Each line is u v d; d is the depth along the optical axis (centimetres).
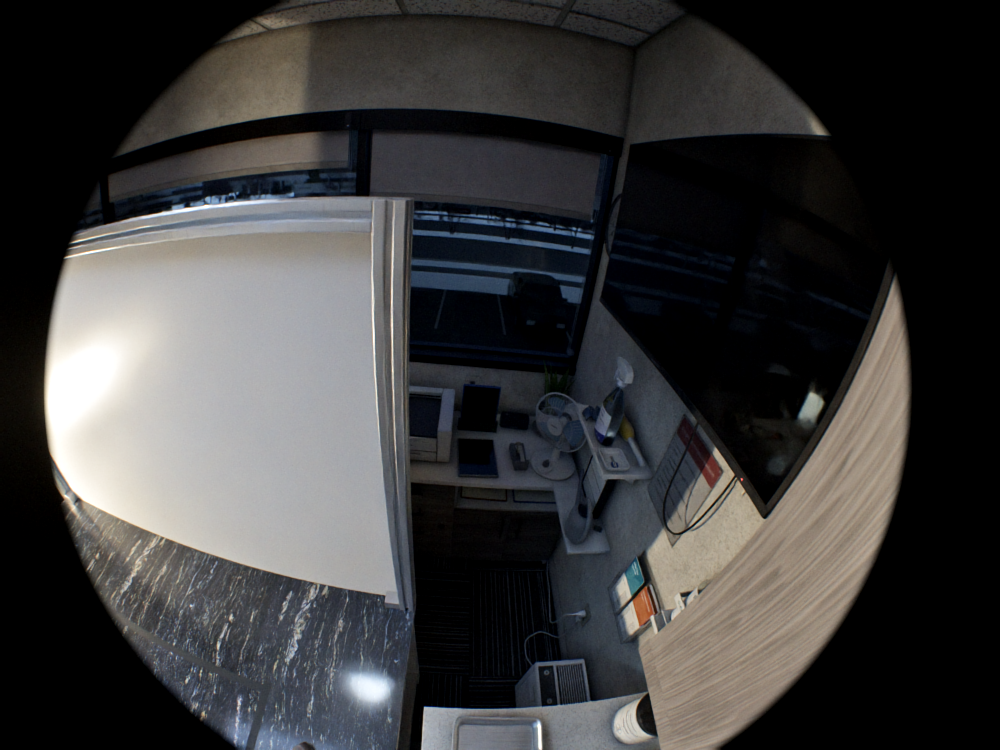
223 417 59.5
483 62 111.4
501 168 141.2
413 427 158.3
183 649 61.9
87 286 44.3
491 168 141.3
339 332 50.3
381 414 52.8
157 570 78.3
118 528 84.5
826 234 32.9
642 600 89.7
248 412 58.6
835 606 15.0
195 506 76.1
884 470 13.9
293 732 53.9
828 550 17.4
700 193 63.1
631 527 110.6
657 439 102.2
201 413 59.3
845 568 15.3
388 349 48.2
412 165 139.9
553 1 79.3
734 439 53.5
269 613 79.2
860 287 28.3
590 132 126.5
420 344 188.4
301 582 89.8
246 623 74.8
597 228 156.6
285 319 49.2
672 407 95.5
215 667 61.4
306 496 69.7
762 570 23.8
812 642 15.8
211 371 54.2
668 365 77.9
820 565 17.7
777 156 39.3
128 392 57.4
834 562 16.5
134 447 66.4
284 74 107.6
